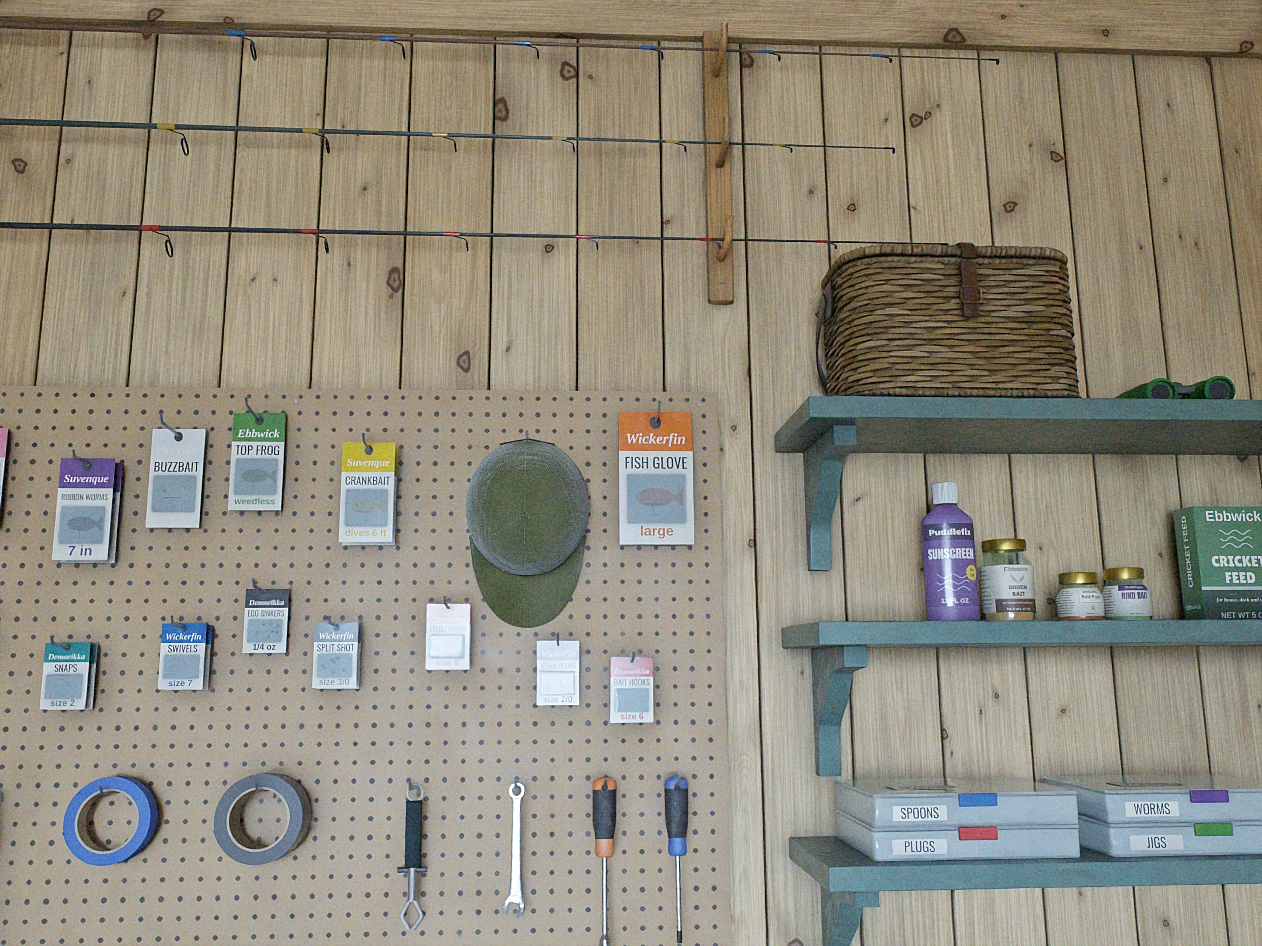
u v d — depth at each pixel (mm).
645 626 1505
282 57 1663
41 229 1587
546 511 1396
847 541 1570
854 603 1553
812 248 1656
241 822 1422
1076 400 1390
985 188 1694
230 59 1657
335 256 1606
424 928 1411
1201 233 1702
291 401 1536
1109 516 1602
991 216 1688
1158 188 1713
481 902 1421
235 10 1652
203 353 1566
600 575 1515
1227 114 1746
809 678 1529
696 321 1622
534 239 1631
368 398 1543
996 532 1587
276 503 1487
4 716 1430
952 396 1384
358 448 1483
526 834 1441
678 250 1642
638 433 1532
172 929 1392
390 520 1468
